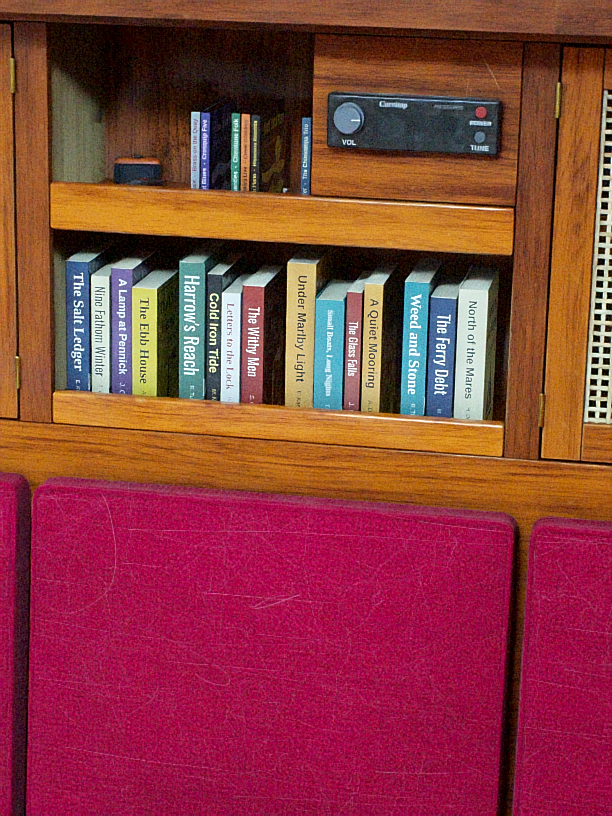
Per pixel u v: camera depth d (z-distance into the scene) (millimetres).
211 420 2414
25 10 2204
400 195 2303
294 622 2375
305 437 2398
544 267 2294
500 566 2333
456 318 2369
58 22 2326
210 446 2425
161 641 2409
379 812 2395
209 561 2388
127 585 2409
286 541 2370
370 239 2321
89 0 2188
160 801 2445
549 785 2361
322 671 2377
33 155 2371
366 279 2440
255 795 2419
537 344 2319
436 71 2259
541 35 2228
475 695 2360
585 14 2096
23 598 2479
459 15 2120
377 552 2352
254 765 2411
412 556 2345
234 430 2412
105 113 2632
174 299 2503
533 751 2360
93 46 2561
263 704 2396
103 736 2447
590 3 2092
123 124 2631
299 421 2394
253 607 2382
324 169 2312
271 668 2387
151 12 2179
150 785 2442
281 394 2546
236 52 2580
